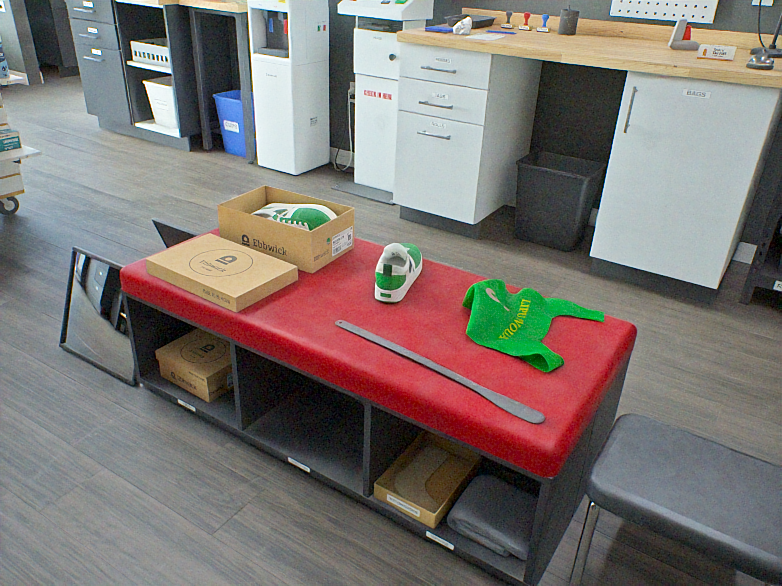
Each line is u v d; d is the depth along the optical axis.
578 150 3.259
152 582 1.442
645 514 1.158
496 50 2.643
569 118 3.224
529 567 1.370
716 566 1.538
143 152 4.151
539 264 2.931
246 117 3.899
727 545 1.099
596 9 2.973
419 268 1.814
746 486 1.211
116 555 1.500
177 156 4.109
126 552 1.508
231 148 4.172
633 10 2.876
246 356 1.698
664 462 1.256
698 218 2.490
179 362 1.891
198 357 1.916
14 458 1.758
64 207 3.301
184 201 3.441
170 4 3.785
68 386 2.035
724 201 2.419
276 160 3.871
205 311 1.651
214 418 1.828
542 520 1.300
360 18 3.338
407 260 1.696
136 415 1.926
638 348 2.349
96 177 3.708
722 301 2.687
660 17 2.830
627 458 1.261
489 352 1.494
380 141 3.557
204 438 1.849
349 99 3.812
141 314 1.904
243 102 3.866
